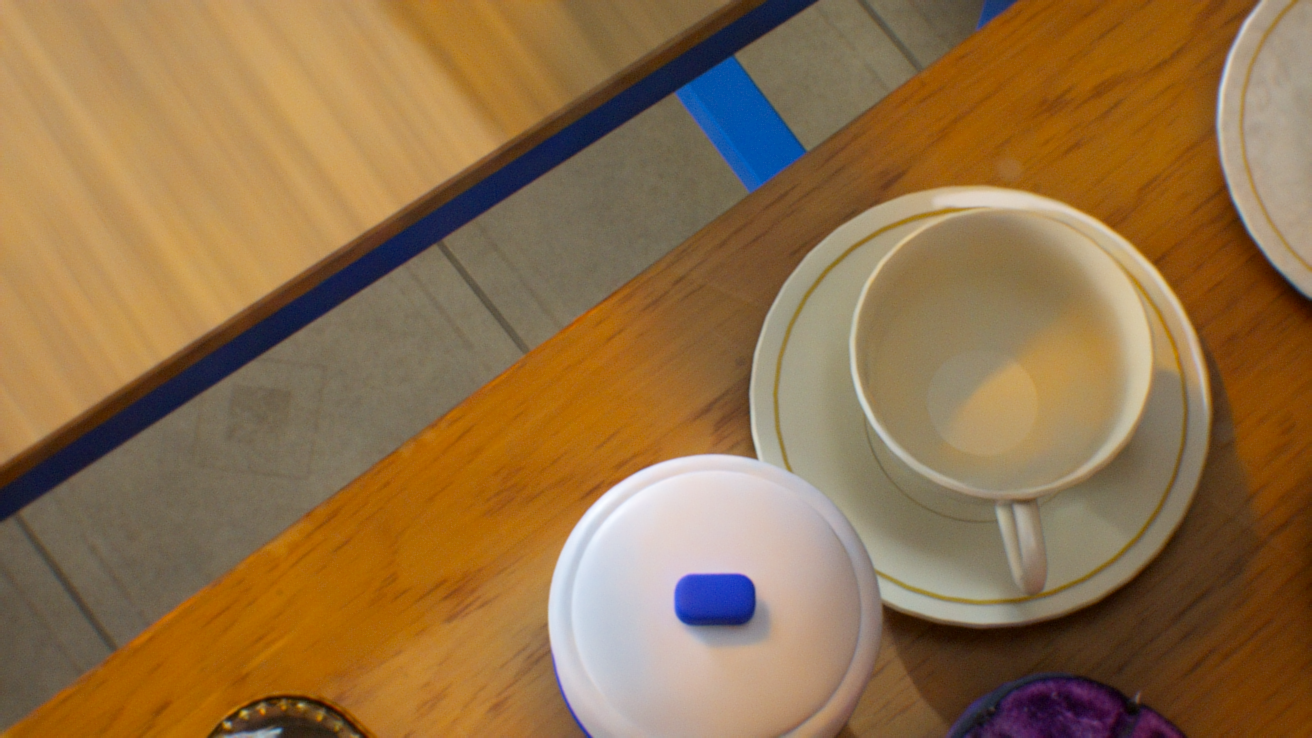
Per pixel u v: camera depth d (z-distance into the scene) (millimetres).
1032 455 955
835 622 830
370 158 968
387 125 971
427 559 963
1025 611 944
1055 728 913
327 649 954
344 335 1902
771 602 829
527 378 980
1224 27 1018
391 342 1901
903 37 1964
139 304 953
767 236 995
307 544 963
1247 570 967
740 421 977
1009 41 1015
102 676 950
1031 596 947
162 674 951
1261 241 979
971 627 960
